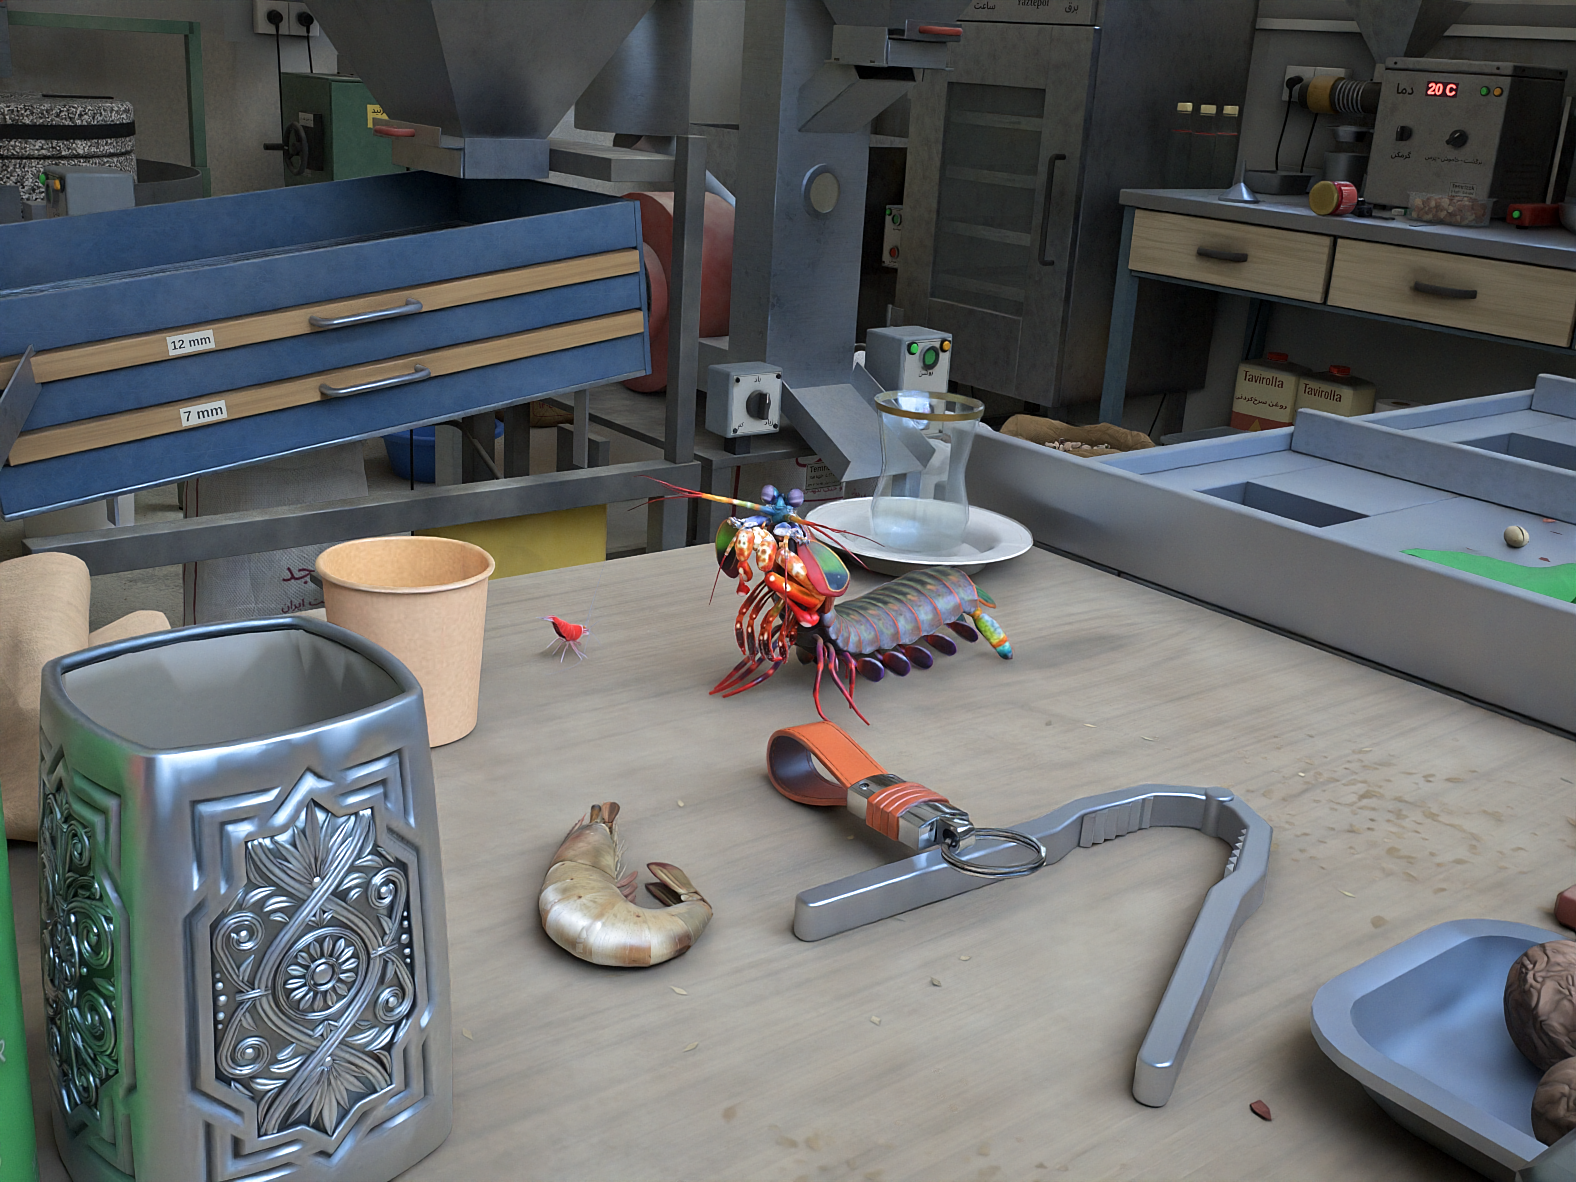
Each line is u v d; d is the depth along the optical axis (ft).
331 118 13.126
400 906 1.116
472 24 6.394
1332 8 13.047
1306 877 1.708
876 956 1.505
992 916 1.589
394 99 7.063
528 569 7.342
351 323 6.004
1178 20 12.812
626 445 15.170
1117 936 1.567
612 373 6.976
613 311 6.892
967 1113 1.289
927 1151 1.241
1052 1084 1.333
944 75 13.533
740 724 2.001
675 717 2.009
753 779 1.853
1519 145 11.421
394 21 6.576
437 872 1.146
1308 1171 1.246
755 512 10.368
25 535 11.186
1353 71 12.985
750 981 1.452
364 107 13.257
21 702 1.636
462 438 8.601
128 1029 1.044
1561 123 11.123
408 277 6.263
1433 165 11.627
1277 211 11.393
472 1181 1.177
